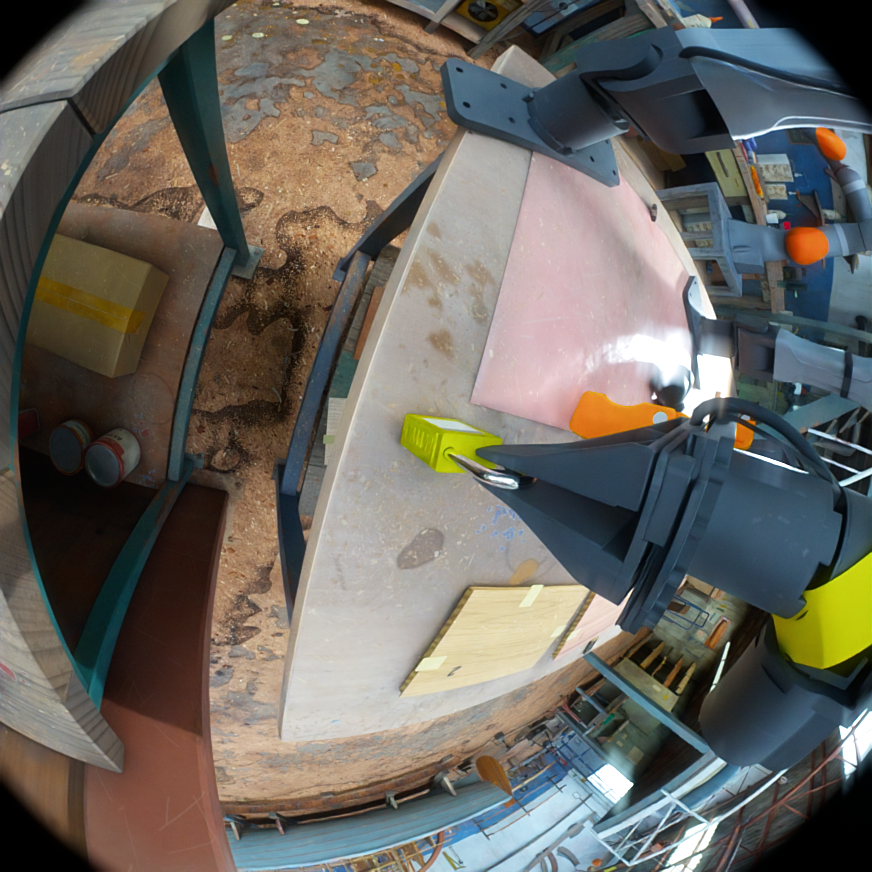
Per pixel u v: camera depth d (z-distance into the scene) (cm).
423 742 203.2
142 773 9.2
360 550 19.7
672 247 29.1
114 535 45.3
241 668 102.4
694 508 6.5
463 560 24.3
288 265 77.5
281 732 21.8
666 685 397.6
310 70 53.4
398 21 51.2
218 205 33.9
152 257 46.4
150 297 45.2
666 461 7.3
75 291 31.4
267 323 79.9
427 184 34.2
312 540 19.6
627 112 10.6
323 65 54.1
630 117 10.9
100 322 36.6
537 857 227.8
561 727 354.2
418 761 223.4
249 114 53.4
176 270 50.5
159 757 12.8
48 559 26.8
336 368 69.8
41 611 7.3
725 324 30.9
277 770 135.8
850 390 12.6
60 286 28.9
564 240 20.4
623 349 27.1
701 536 6.8
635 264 25.5
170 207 55.1
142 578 38.2
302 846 97.2
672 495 7.2
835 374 14.4
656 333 30.1
